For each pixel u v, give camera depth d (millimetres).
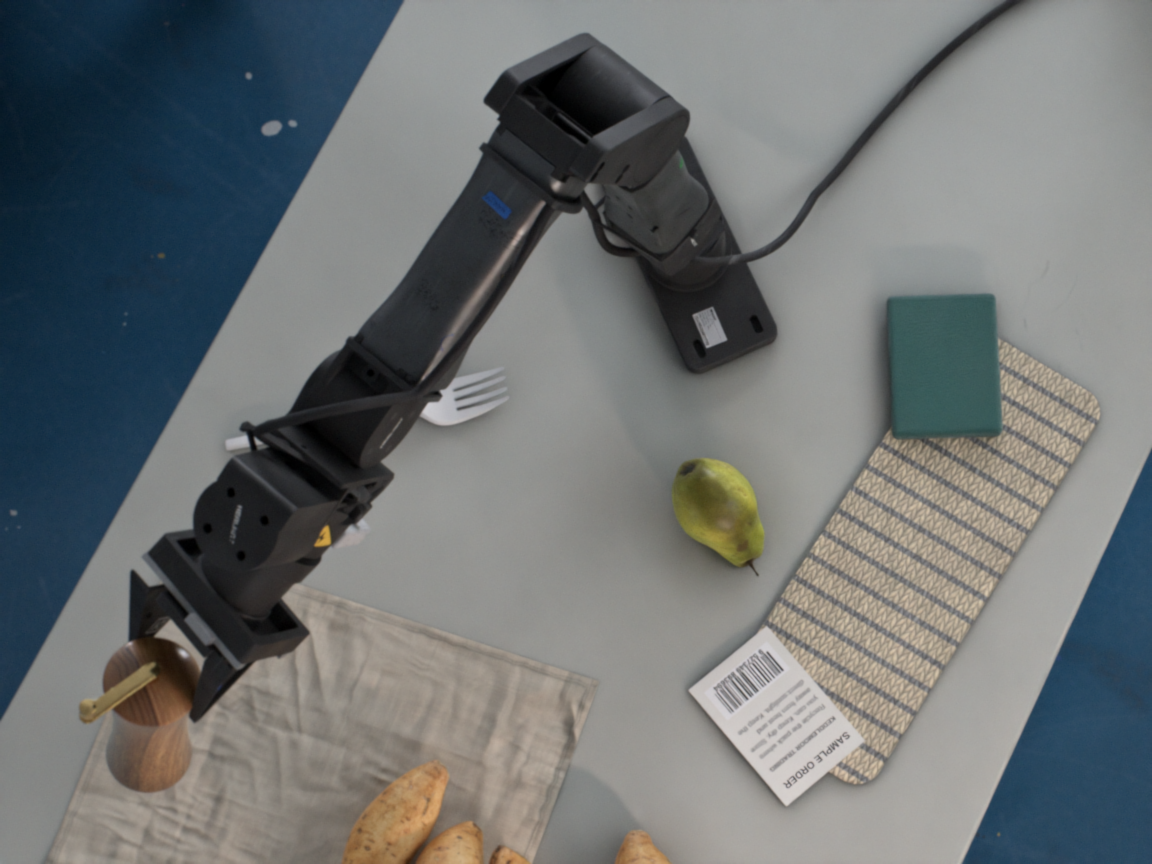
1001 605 2192
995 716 2168
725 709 2160
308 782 2142
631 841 2108
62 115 3207
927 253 2269
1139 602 3080
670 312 2237
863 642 2178
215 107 3213
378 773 2145
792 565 2197
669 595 2188
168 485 2203
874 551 2198
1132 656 3064
